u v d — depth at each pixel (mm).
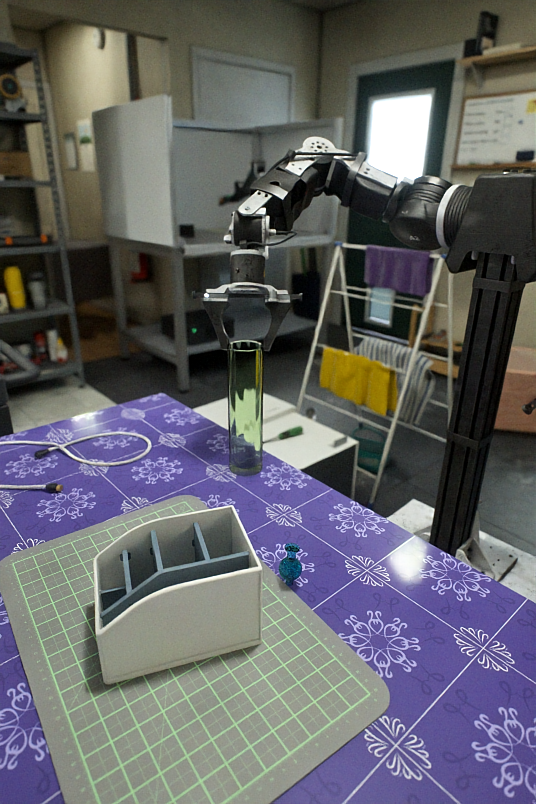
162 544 611
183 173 3676
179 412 1133
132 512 784
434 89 3555
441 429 2771
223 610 530
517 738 472
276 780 434
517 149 3245
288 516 783
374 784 435
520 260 764
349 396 2188
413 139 3788
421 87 3629
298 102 4204
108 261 4422
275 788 428
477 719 489
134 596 527
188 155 3658
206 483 867
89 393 3180
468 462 946
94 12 3042
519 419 2719
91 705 494
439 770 446
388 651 559
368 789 431
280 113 4124
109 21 3109
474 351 880
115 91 4026
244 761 448
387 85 3821
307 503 816
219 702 499
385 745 465
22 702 499
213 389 3267
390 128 3906
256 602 540
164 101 2545
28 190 3058
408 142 3824
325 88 4242
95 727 474
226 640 548
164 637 518
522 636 580
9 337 3294
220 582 514
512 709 498
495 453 2529
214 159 3801
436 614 608
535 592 1019
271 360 3818
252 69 3840
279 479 881
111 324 4724
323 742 464
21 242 2778
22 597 621
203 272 4093
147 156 2786
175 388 3275
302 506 808
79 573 660
